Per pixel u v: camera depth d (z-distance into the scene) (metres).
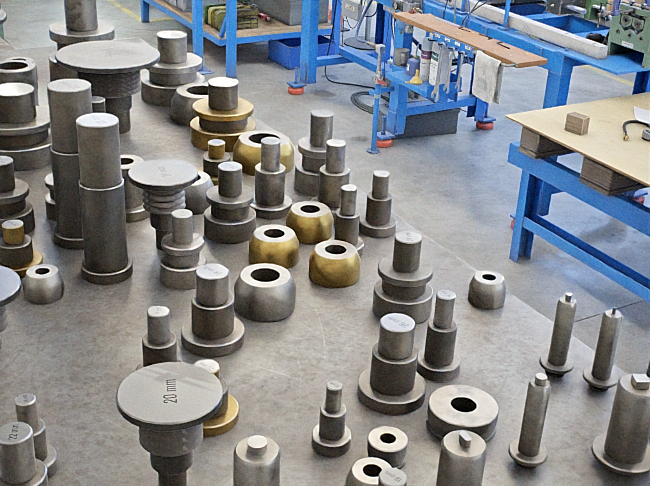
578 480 0.705
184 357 0.825
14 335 0.843
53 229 1.032
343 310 0.908
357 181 4.646
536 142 3.539
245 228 1.020
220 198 1.011
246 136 1.210
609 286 3.809
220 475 0.691
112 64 1.224
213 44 6.728
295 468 0.702
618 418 0.696
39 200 1.096
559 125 3.465
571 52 3.895
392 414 0.765
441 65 4.227
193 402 0.627
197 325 0.827
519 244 3.916
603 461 0.707
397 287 0.880
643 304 3.692
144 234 1.031
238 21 6.196
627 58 3.852
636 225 3.229
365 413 0.765
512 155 3.711
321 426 0.714
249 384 0.793
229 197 1.014
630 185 3.318
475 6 4.250
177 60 1.407
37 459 0.618
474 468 0.615
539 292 3.739
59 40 1.415
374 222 1.050
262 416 0.756
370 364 0.828
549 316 3.577
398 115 5.033
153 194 0.960
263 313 0.877
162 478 0.659
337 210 0.998
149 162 0.990
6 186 0.997
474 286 0.921
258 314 0.878
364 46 6.815
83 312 0.883
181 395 0.633
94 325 0.864
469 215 4.353
